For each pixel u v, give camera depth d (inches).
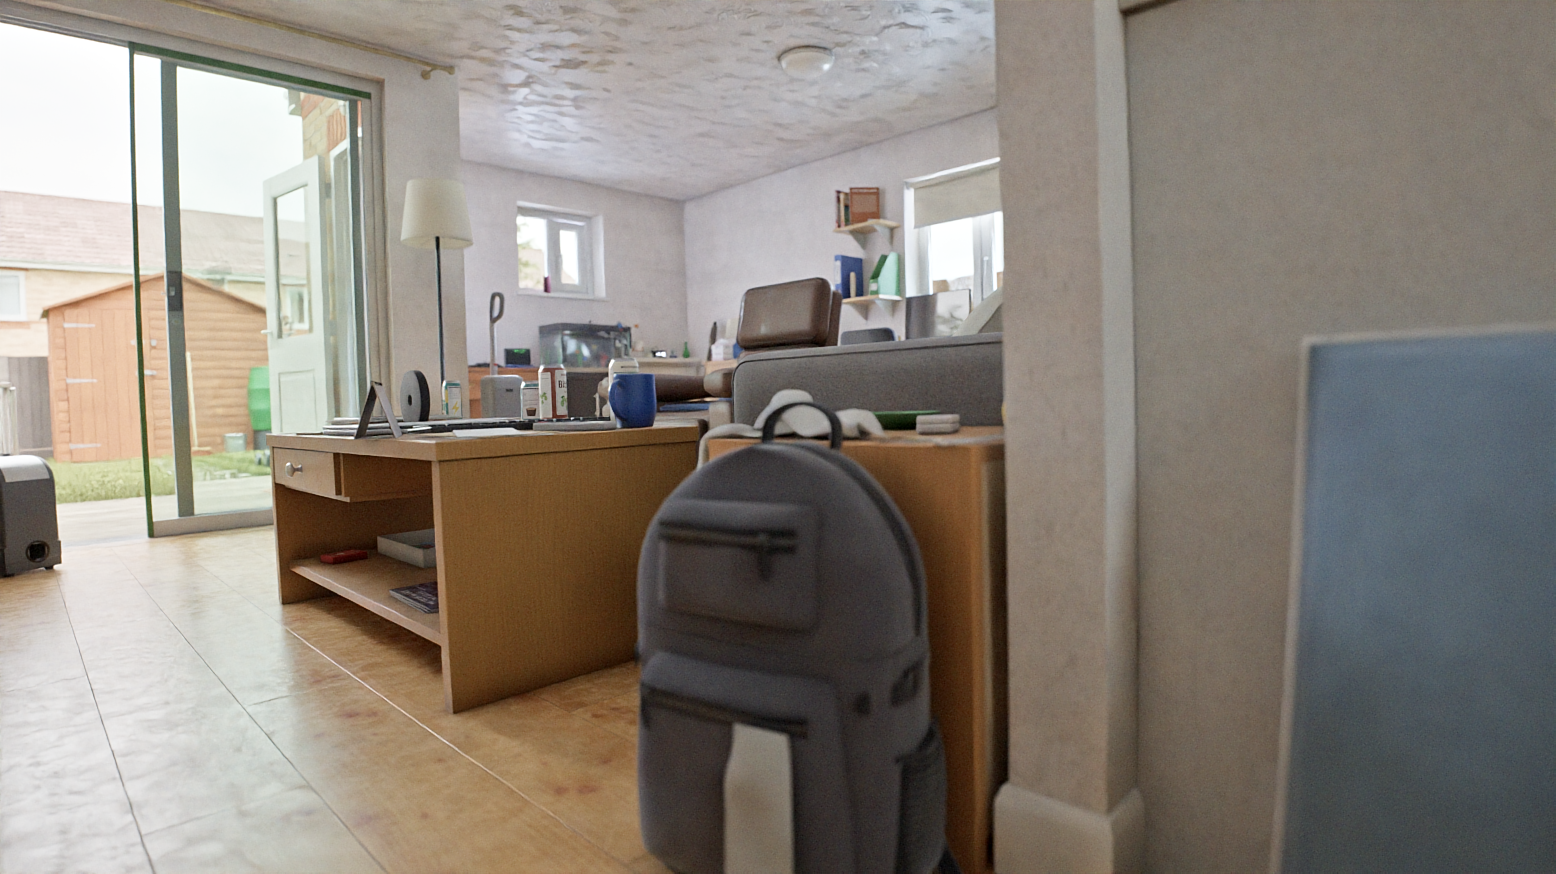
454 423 68.61
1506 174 22.47
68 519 151.09
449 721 49.37
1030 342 30.43
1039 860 30.59
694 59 159.16
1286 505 27.11
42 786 40.41
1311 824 21.83
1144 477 30.52
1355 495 22.46
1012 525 31.32
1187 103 28.70
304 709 51.59
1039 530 30.53
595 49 152.68
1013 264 30.76
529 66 159.31
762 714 27.07
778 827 26.22
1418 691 19.99
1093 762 29.37
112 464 314.37
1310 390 25.08
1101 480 28.73
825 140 213.12
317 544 82.67
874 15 142.45
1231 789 28.69
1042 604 30.57
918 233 215.83
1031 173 30.03
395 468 68.37
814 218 233.43
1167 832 30.38
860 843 27.58
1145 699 30.83
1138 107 29.94
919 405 52.96
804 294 136.40
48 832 35.78
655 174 240.34
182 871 32.87
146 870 32.87
